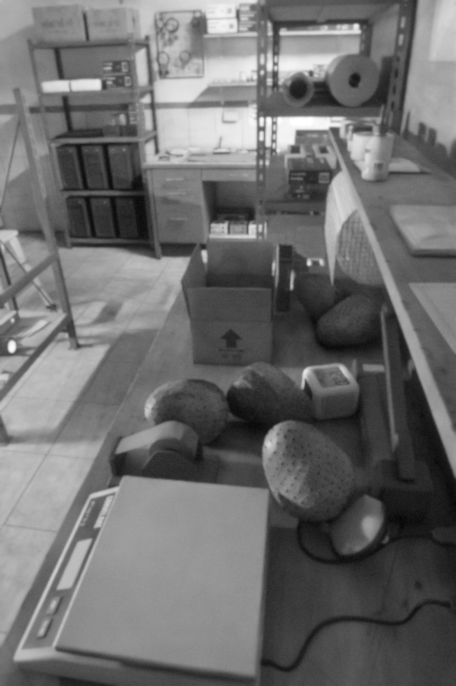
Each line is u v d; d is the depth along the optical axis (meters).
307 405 0.989
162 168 3.828
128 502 0.774
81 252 4.506
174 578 0.656
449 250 0.541
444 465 0.922
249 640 0.581
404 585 0.736
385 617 0.693
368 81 1.626
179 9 3.803
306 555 0.788
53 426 2.361
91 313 3.408
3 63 4.223
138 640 0.584
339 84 1.646
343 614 0.700
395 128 1.525
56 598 0.677
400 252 0.559
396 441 0.827
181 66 4.051
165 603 0.625
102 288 3.776
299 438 0.777
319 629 0.682
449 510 0.855
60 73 4.203
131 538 0.714
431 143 1.247
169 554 0.689
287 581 0.749
